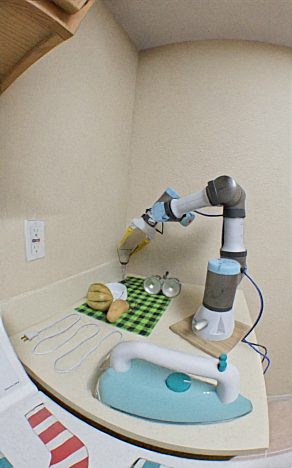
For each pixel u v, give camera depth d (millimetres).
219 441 112
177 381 203
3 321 310
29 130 373
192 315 522
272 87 582
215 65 689
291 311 622
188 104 780
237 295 678
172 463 83
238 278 406
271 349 654
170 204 540
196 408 165
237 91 669
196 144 785
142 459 92
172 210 534
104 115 673
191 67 746
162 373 228
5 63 145
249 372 260
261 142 658
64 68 411
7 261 358
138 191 918
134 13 510
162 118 842
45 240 478
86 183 633
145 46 816
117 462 84
